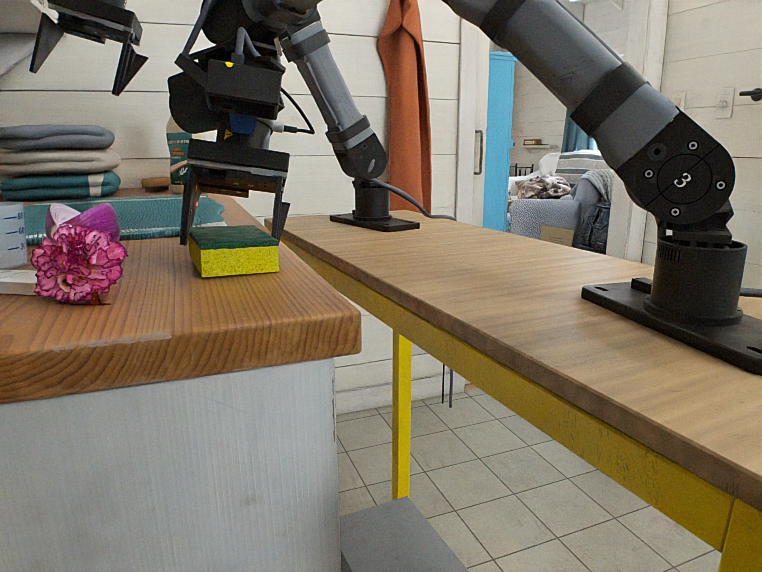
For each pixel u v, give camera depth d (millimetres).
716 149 342
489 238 783
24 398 300
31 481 316
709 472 231
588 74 372
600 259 635
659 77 2219
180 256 552
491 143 2890
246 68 461
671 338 369
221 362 339
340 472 1663
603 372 314
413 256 654
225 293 410
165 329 328
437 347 452
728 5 1905
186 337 327
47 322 341
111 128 1528
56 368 303
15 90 1424
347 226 906
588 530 1392
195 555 370
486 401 2130
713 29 1974
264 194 1739
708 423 253
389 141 1791
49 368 301
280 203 528
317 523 401
